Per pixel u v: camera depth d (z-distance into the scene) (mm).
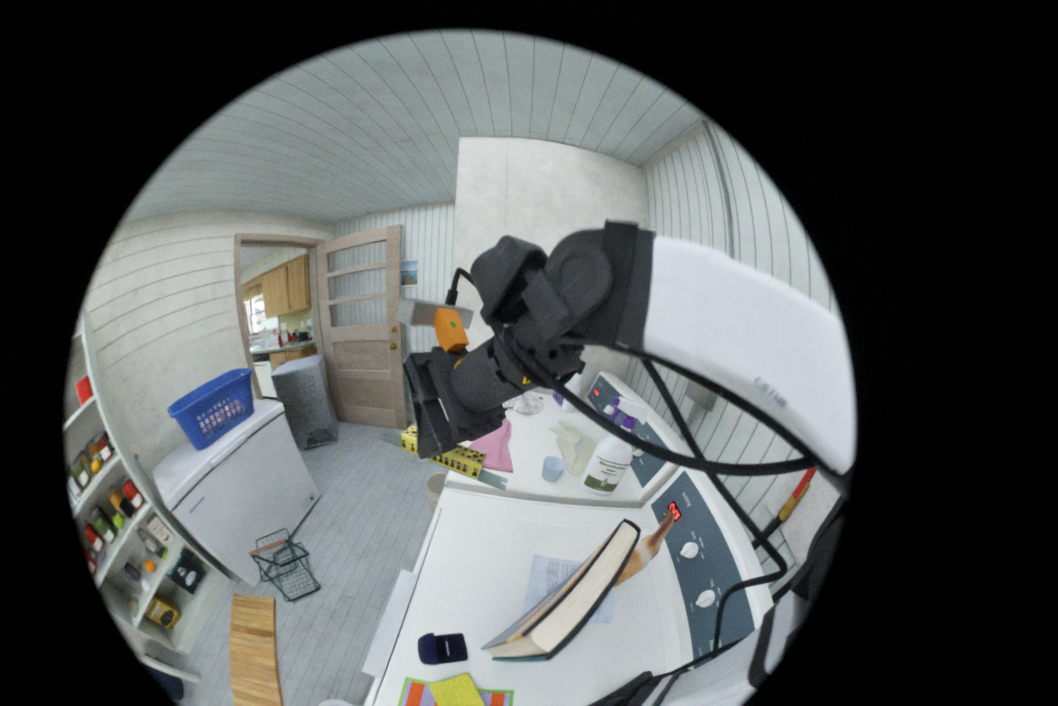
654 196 370
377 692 154
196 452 593
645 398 764
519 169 541
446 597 304
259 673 314
